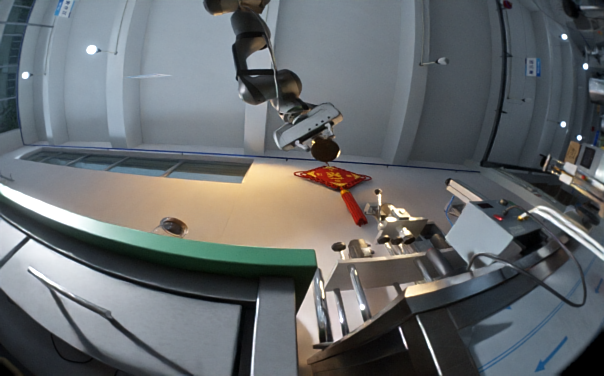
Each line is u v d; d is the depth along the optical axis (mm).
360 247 664
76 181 1514
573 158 676
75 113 2706
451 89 2666
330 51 2496
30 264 135
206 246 257
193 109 2834
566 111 2282
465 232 415
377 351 171
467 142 3081
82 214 1072
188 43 2380
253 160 2672
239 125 2961
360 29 2324
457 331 109
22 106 2129
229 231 1230
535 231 266
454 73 2536
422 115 2887
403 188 2057
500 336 73
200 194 1647
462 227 432
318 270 755
